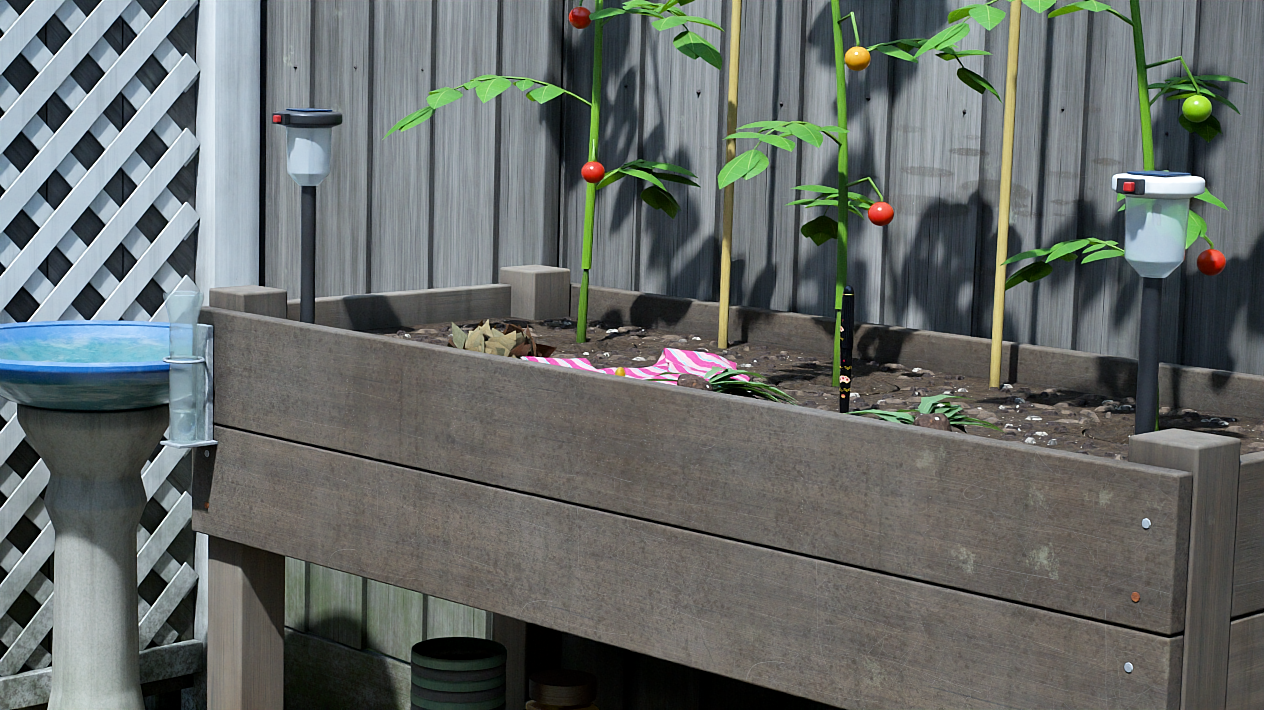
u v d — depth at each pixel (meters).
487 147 3.660
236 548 3.121
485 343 2.886
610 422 2.605
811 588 2.429
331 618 4.012
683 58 3.381
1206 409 2.774
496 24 3.625
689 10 3.365
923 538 2.327
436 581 2.819
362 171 3.864
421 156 3.766
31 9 3.748
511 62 3.558
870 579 2.376
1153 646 2.160
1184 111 2.540
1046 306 2.995
